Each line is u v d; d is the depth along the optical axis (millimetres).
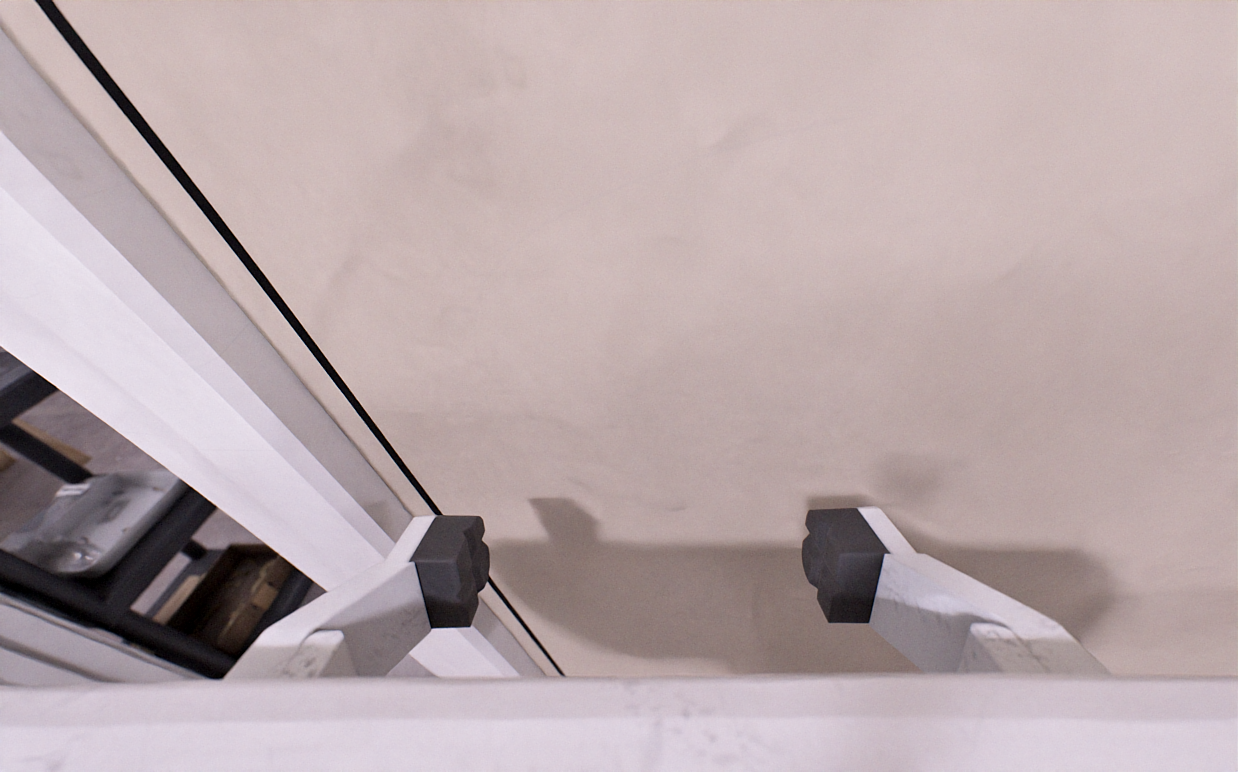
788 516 146
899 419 114
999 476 123
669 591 190
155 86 82
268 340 121
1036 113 70
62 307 99
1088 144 72
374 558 164
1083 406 105
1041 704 54
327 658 71
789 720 52
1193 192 75
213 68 79
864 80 70
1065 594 158
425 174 87
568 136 80
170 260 101
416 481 156
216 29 75
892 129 73
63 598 831
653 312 102
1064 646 68
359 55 75
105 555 926
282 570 1283
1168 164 73
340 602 81
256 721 55
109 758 52
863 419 115
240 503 159
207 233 101
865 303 94
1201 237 79
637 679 59
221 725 54
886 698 55
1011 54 66
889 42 66
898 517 140
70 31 78
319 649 72
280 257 103
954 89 69
